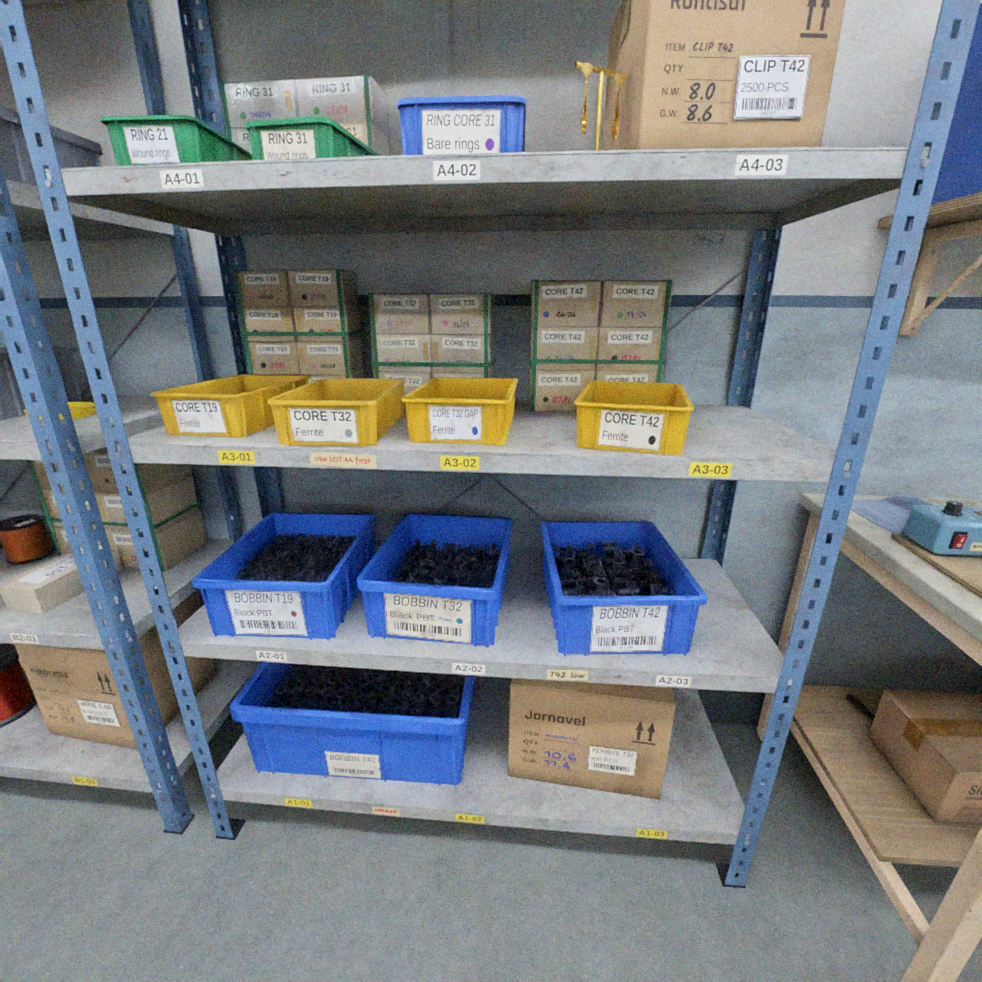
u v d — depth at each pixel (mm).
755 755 1371
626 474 764
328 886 1057
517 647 948
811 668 1392
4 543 1231
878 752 1141
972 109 820
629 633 909
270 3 973
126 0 991
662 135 667
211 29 996
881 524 1020
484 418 791
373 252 1118
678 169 620
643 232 1056
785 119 661
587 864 1101
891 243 623
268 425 926
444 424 805
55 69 1045
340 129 709
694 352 1131
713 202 904
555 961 933
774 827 1178
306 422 789
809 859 1106
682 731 1254
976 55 813
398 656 924
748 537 1274
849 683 1398
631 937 970
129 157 690
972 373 1092
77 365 1275
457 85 994
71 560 1139
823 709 1267
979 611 726
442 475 1290
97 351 768
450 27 962
